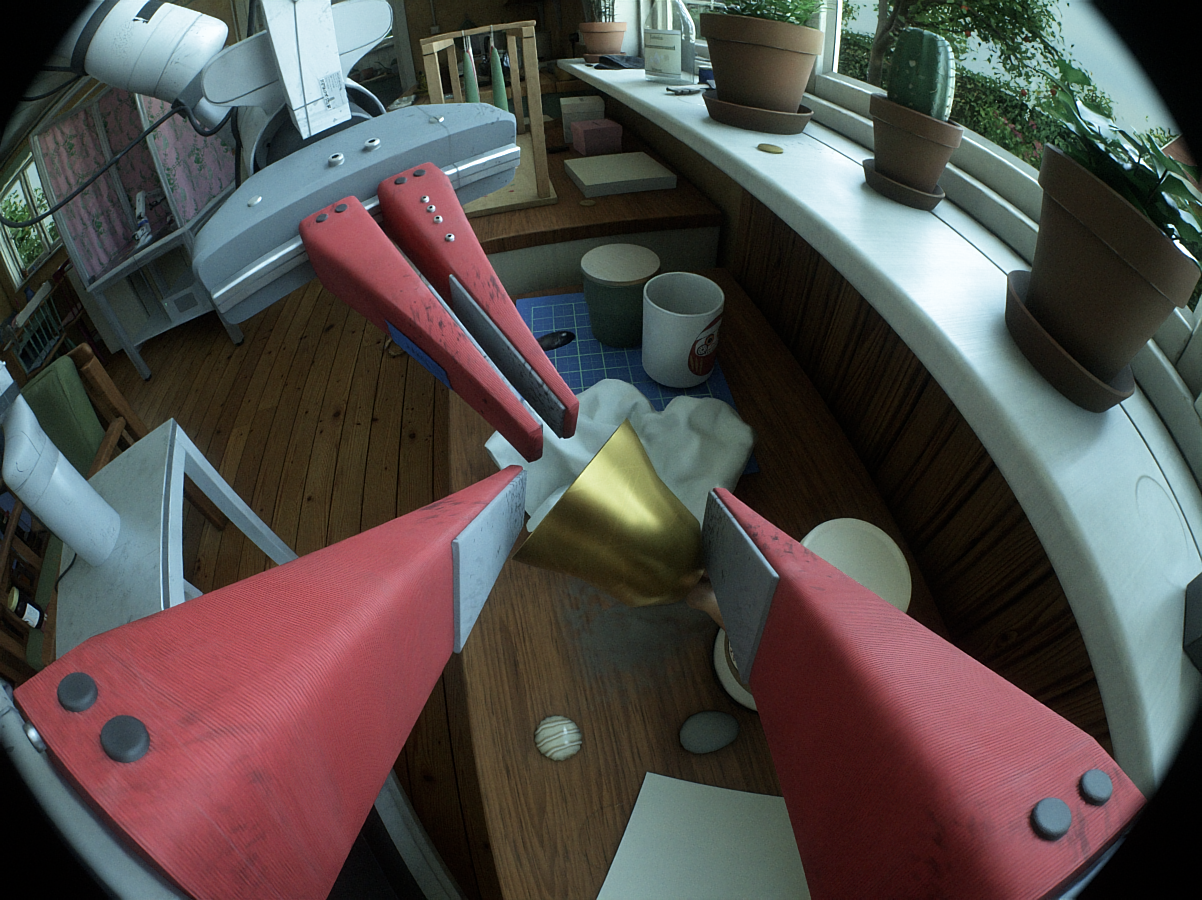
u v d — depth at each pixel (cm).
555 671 31.7
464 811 77.8
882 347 38.3
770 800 24.1
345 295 14.0
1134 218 7.2
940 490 32.9
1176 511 9.5
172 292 167.5
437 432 146.2
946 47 17.7
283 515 127.8
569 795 25.7
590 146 81.4
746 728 28.0
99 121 99.9
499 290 12.8
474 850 71.7
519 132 94.4
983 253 24.1
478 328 13.3
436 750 86.9
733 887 20.1
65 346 183.7
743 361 51.2
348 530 124.3
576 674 31.5
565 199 68.1
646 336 45.0
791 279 51.1
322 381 166.5
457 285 12.8
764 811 23.6
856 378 43.1
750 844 22.2
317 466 139.7
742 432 37.5
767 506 39.5
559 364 51.5
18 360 135.7
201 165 139.1
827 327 46.7
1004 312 19.3
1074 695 16.0
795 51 31.0
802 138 38.6
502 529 9.7
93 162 110.5
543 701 30.3
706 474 36.6
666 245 66.9
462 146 16.1
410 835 58.1
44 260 158.8
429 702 94.3
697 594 10.7
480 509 8.3
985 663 26.7
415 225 13.6
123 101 103.7
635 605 10.3
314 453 143.3
